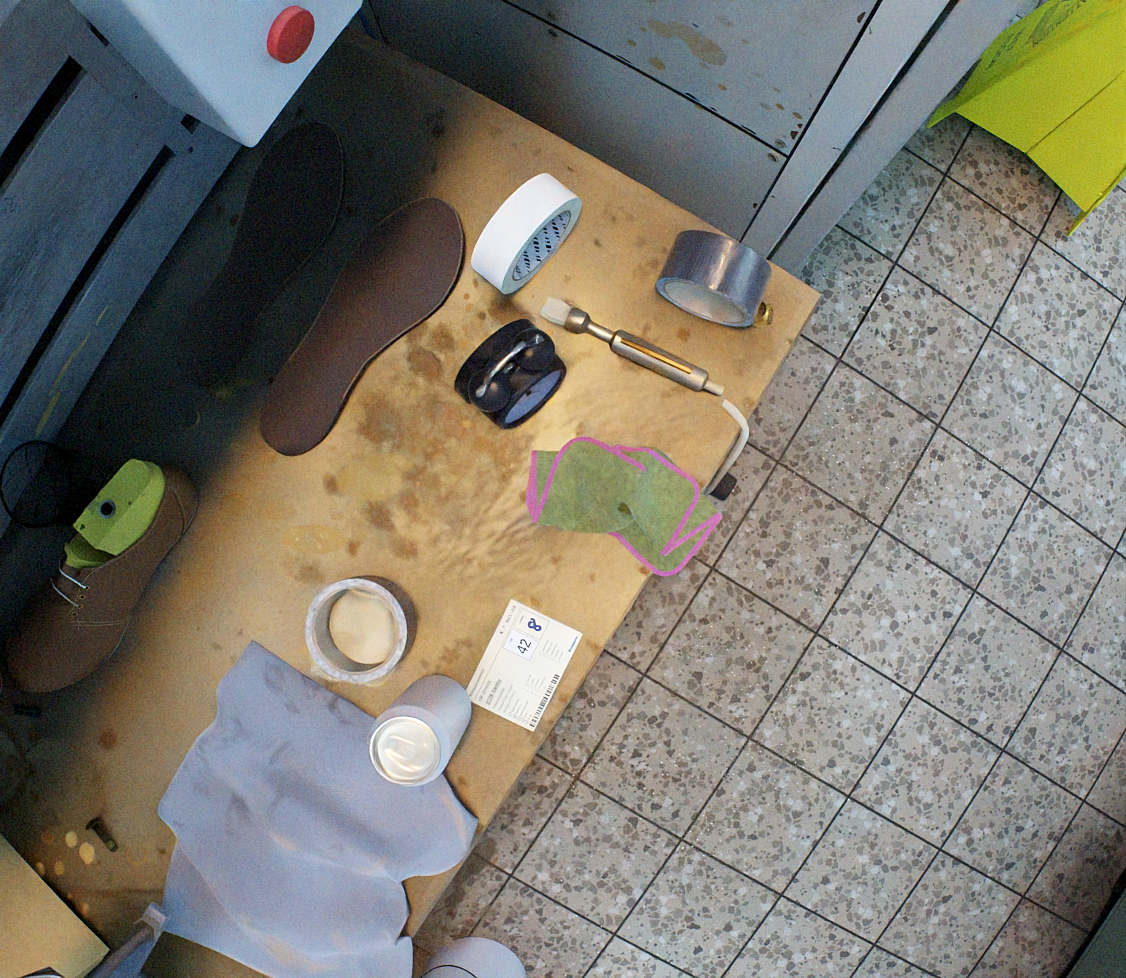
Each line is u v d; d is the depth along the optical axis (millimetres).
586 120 950
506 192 789
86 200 625
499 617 773
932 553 1622
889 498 1626
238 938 758
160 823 766
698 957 1591
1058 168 1516
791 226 1010
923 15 497
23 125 652
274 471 779
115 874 763
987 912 1591
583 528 760
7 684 771
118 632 756
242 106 389
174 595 775
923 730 1608
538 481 771
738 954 1591
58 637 719
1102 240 1647
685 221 787
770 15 590
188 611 774
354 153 791
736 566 1622
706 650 1616
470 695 770
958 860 1597
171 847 765
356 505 778
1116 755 1604
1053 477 1627
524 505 777
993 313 1641
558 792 1606
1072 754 1604
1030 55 1309
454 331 784
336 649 765
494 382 672
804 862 1598
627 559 775
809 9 558
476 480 778
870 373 1636
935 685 1612
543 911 1596
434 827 754
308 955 737
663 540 766
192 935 760
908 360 1637
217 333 774
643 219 788
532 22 797
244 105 390
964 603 1618
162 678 771
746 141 793
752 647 1616
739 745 1608
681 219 788
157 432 781
